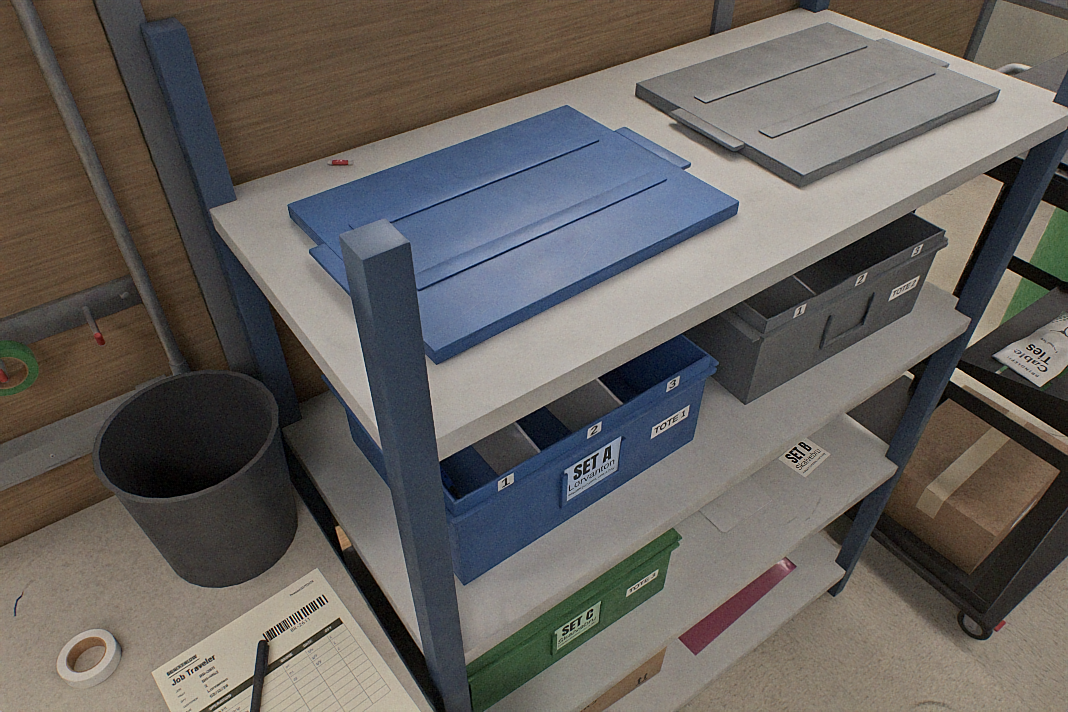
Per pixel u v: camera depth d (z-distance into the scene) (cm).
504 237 83.2
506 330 75.5
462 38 104.1
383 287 52.5
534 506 97.4
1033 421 242.0
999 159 103.2
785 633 191.3
